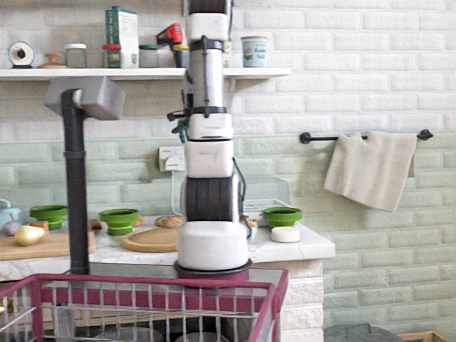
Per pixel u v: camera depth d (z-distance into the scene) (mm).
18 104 1941
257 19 2069
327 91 2150
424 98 2227
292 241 1620
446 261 2319
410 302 2309
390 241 2261
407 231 2271
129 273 1336
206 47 1214
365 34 2154
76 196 1273
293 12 2092
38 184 1983
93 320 1537
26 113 1949
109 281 1177
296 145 2146
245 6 2058
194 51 1238
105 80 1255
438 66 2225
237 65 2073
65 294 1227
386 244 2262
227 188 1207
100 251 1556
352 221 2221
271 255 1567
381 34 2166
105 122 2003
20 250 1498
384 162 2117
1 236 1765
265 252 1562
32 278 1194
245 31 2068
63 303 1275
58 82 1298
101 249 1578
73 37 1954
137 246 1540
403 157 2133
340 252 2228
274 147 2131
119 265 1407
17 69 1704
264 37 1917
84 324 1533
